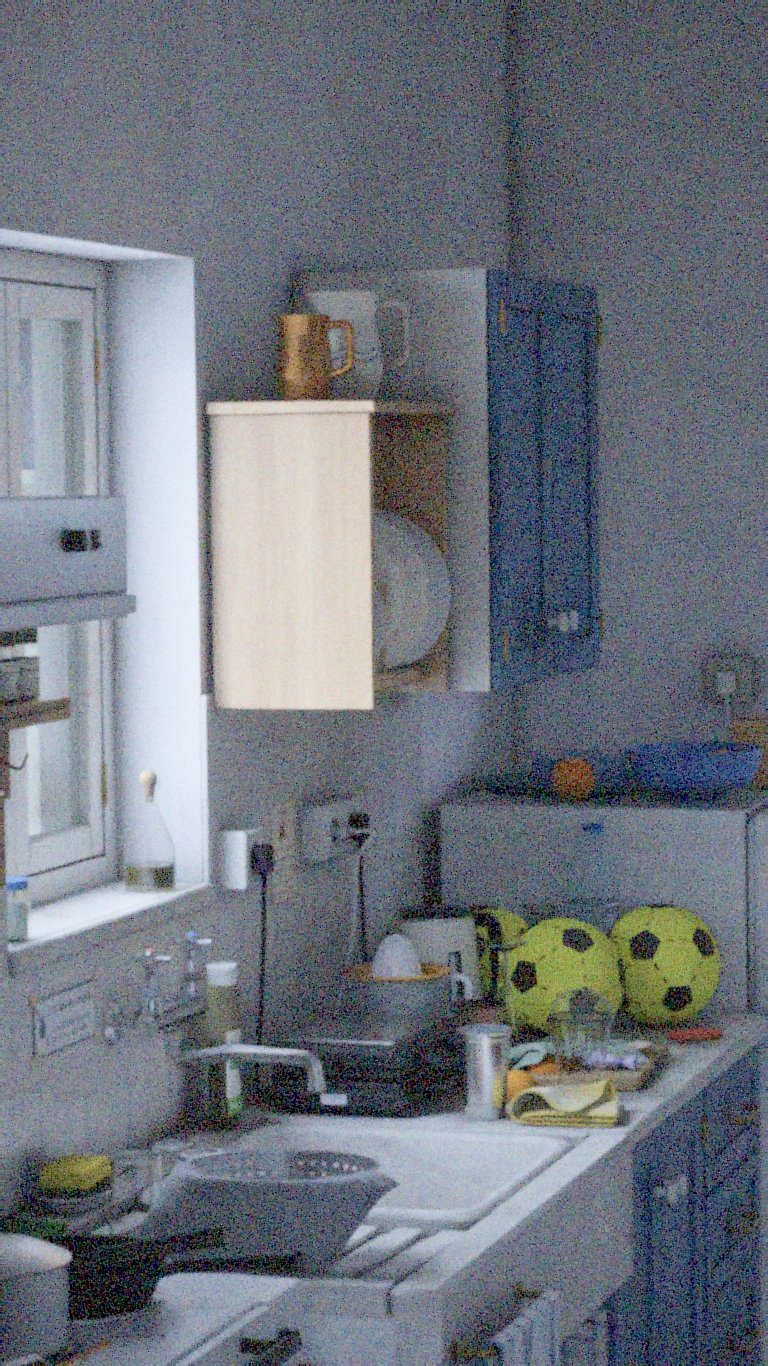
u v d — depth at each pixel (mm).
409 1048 4849
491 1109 4810
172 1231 3995
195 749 4874
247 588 4867
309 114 5308
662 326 6342
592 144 6361
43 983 4318
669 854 5764
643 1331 4920
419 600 5013
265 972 5116
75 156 4421
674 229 6324
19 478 4588
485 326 5144
